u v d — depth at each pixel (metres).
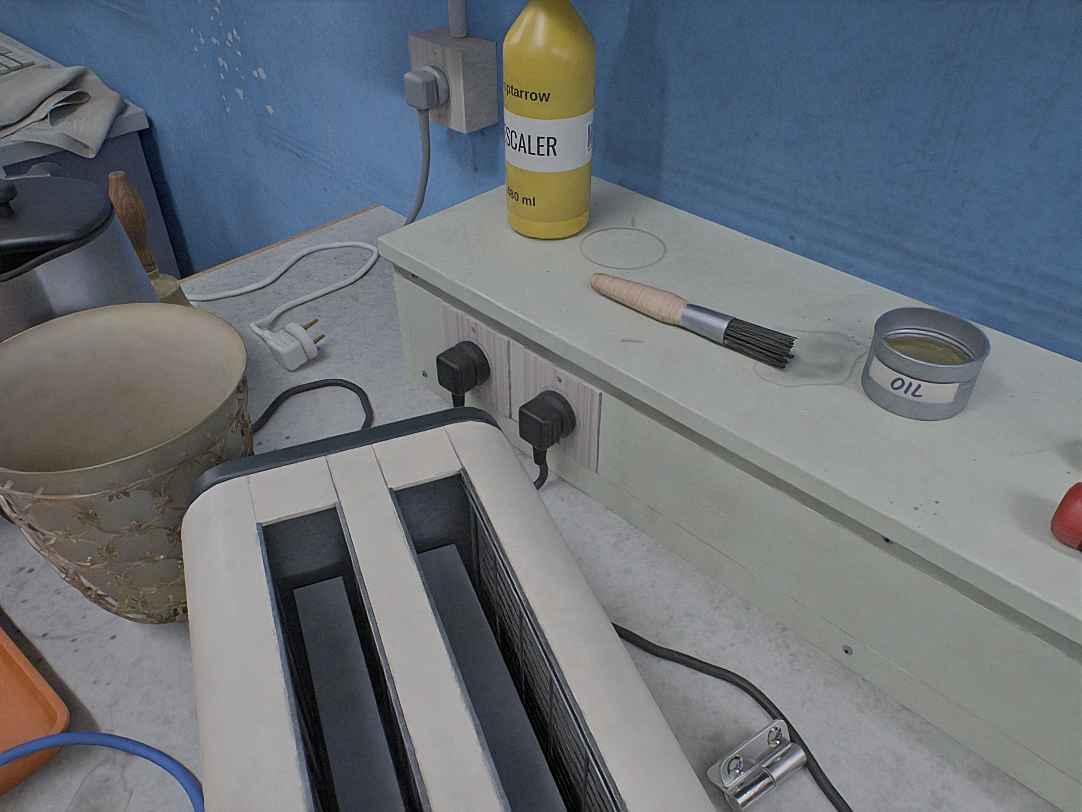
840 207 0.615
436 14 0.826
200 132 1.320
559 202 0.648
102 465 0.411
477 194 0.904
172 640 0.548
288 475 0.396
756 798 0.458
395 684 0.310
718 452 0.525
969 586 0.438
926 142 0.553
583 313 0.588
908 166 0.568
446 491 0.424
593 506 0.640
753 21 0.600
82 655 0.540
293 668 0.380
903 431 0.490
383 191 1.030
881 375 0.497
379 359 0.788
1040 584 0.404
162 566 0.486
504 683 0.378
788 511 0.505
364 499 0.384
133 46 1.351
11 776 0.464
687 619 0.559
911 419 0.498
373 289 0.885
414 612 0.335
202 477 0.401
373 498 0.384
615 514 0.633
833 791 0.464
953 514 0.439
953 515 0.439
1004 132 0.519
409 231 0.683
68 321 0.513
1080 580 0.406
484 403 0.695
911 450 0.477
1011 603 0.411
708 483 0.544
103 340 0.522
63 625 0.558
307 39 1.000
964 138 0.536
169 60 1.283
